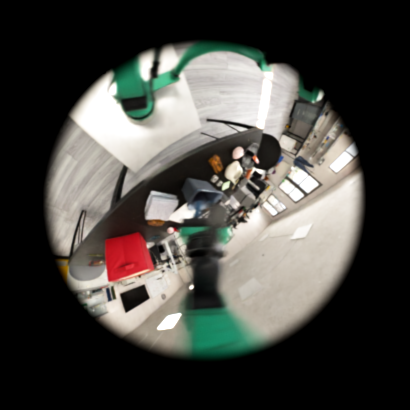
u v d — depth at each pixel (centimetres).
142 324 92.2
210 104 62.0
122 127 18.9
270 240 296.9
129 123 19.5
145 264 37.0
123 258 33.1
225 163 48.2
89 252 28.8
